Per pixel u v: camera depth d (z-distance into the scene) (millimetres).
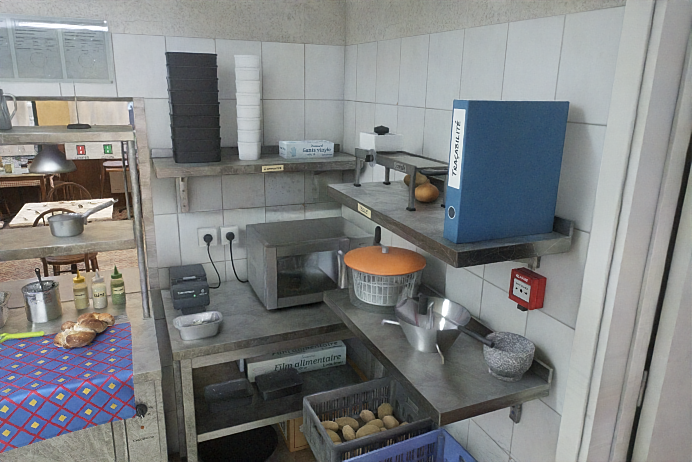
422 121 1823
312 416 1804
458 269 1698
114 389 1623
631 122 1059
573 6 1182
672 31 1007
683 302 1174
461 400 1243
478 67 1513
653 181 1098
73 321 1986
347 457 1680
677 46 1023
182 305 2100
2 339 1808
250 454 2281
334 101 2433
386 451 1640
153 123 2138
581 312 1221
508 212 1175
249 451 2300
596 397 1218
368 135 1660
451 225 1148
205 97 1991
